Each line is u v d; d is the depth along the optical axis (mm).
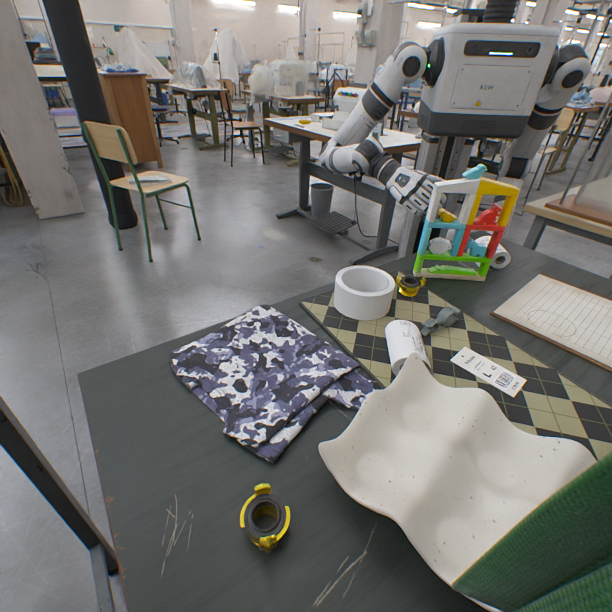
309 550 307
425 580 291
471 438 371
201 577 289
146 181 2231
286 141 2469
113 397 436
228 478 357
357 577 292
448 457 323
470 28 889
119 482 350
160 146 5208
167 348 512
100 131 1969
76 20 2022
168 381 460
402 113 3311
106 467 363
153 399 436
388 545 312
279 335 520
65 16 1983
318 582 288
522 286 685
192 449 382
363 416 372
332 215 2793
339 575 292
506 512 301
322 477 361
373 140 861
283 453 381
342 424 414
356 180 2467
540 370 492
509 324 583
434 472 324
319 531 319
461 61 928
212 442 390
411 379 424
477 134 1030
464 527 317
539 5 5302
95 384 453
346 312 579
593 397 454
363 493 325
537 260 780
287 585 286
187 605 274
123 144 1904
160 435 395
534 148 1165
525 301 634
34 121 2523
